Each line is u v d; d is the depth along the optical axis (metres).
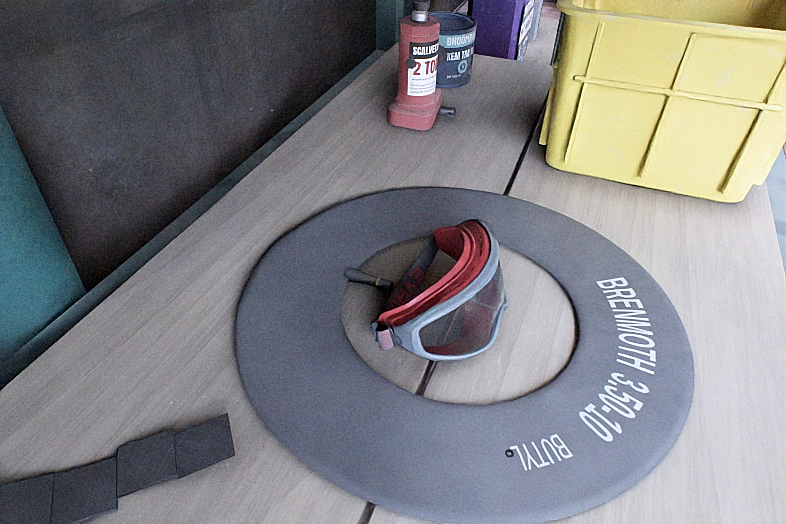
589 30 0.609
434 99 0.819
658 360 0.486
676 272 0.583
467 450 0.417
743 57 0.573
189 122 0.848
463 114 0.855
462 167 0.736
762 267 0.592
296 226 0.619
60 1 0.610
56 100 0.634
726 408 0.456
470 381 0.471
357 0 1.276
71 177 0.677
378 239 0.604
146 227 0.818
